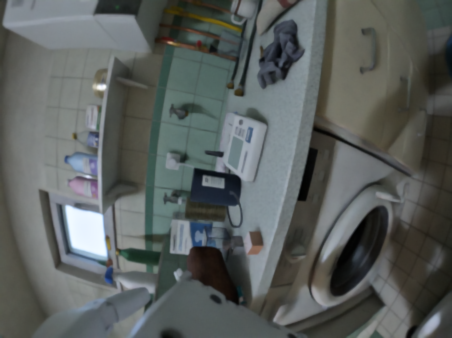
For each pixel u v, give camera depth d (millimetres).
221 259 416
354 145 416
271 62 286
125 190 733
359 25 261
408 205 583
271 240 279
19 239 581
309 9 222
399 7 291
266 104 368
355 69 279
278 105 313
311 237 407
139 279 586
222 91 830
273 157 311
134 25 430
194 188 422
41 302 697
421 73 386
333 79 268
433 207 446
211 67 788
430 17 331
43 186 625
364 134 320
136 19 404
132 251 719
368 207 394
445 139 402
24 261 611
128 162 772
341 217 412
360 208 392
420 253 467
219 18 735
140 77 702
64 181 669
